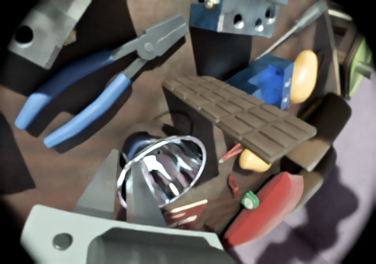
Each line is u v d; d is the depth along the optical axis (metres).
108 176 0.133
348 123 1.143
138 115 0.224
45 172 0.193
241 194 0.640
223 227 0.768
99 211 0.100
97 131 0.205
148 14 0.167
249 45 0.264
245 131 0.131
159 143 0.158
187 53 0.215
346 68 0.621
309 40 0.350
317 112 0.579
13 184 0.175
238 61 0.270
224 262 0.053
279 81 0.260
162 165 0.255
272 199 0.628
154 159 0.258
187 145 0.231
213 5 0.154
